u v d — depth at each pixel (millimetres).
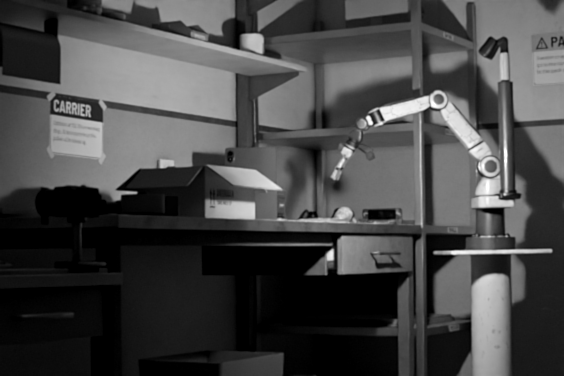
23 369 3776
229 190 3738
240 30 4879
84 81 4087
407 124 4601
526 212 4972
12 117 3780
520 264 4975
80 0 3769
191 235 3328
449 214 5138
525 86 4994
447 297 5127
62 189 2805
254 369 3846
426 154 5201
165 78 4485
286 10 5259
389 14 4791
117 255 3033
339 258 4013
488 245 4199
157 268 4401
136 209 3150
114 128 4218
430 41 4871
